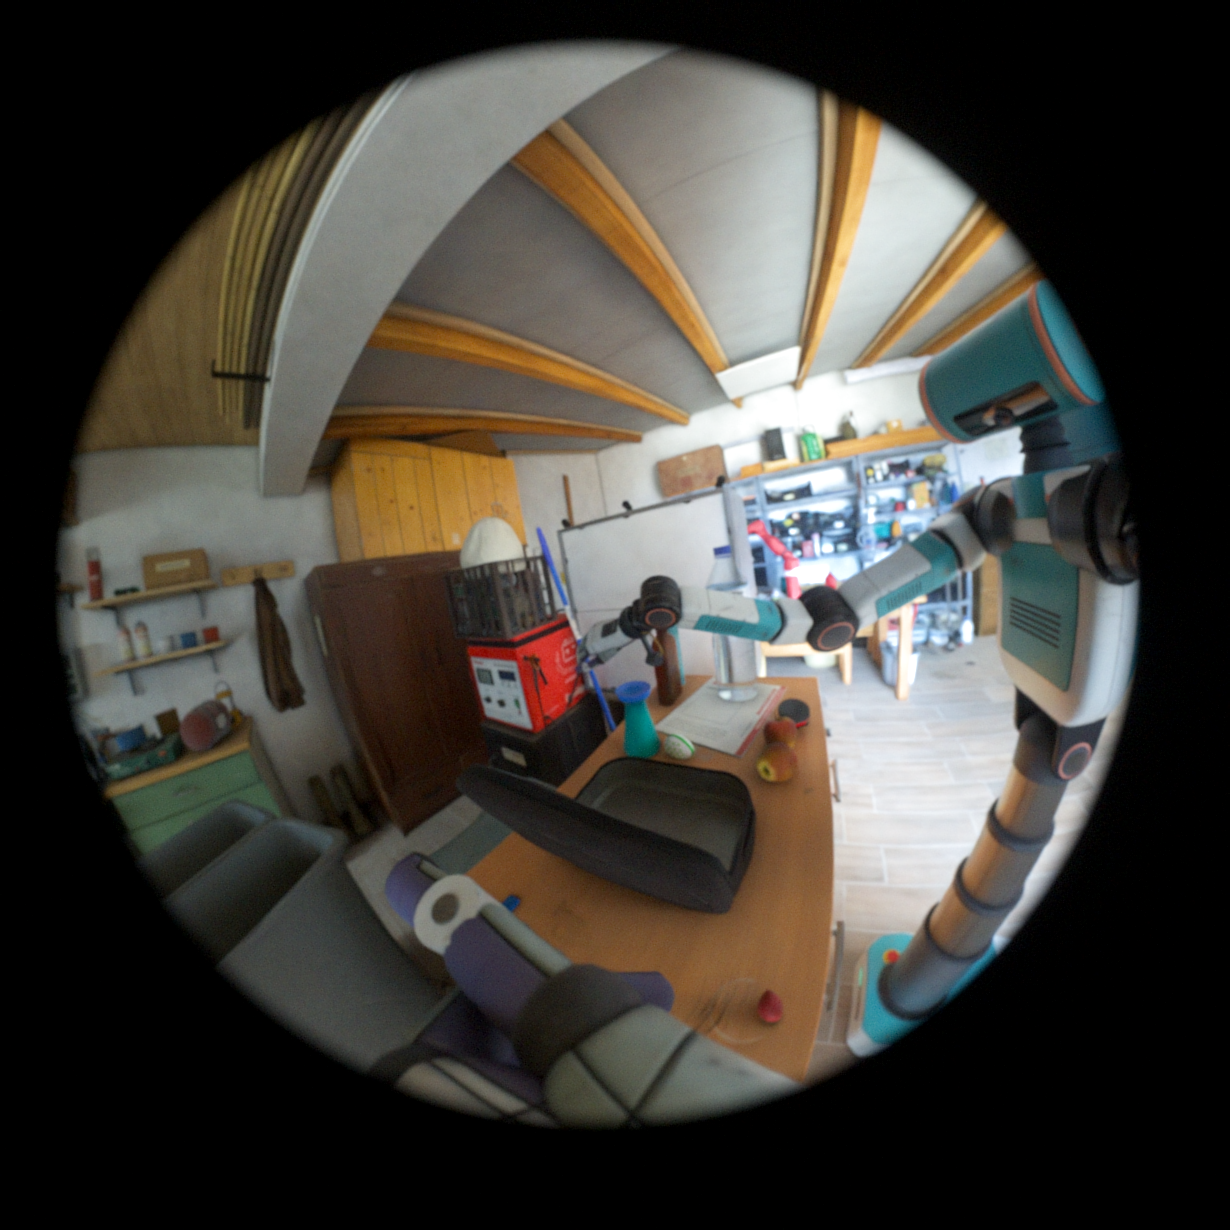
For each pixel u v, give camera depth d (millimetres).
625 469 4291
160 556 767
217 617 1106
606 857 156
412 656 1569
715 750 528
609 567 1281
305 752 1392
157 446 790
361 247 396
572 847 175
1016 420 172
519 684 1176
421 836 1356
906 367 1994
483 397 1638
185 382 623
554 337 1243
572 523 3815
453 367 1217
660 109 284
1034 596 201
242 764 832
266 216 234
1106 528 85
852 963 466
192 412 781
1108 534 83
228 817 459
